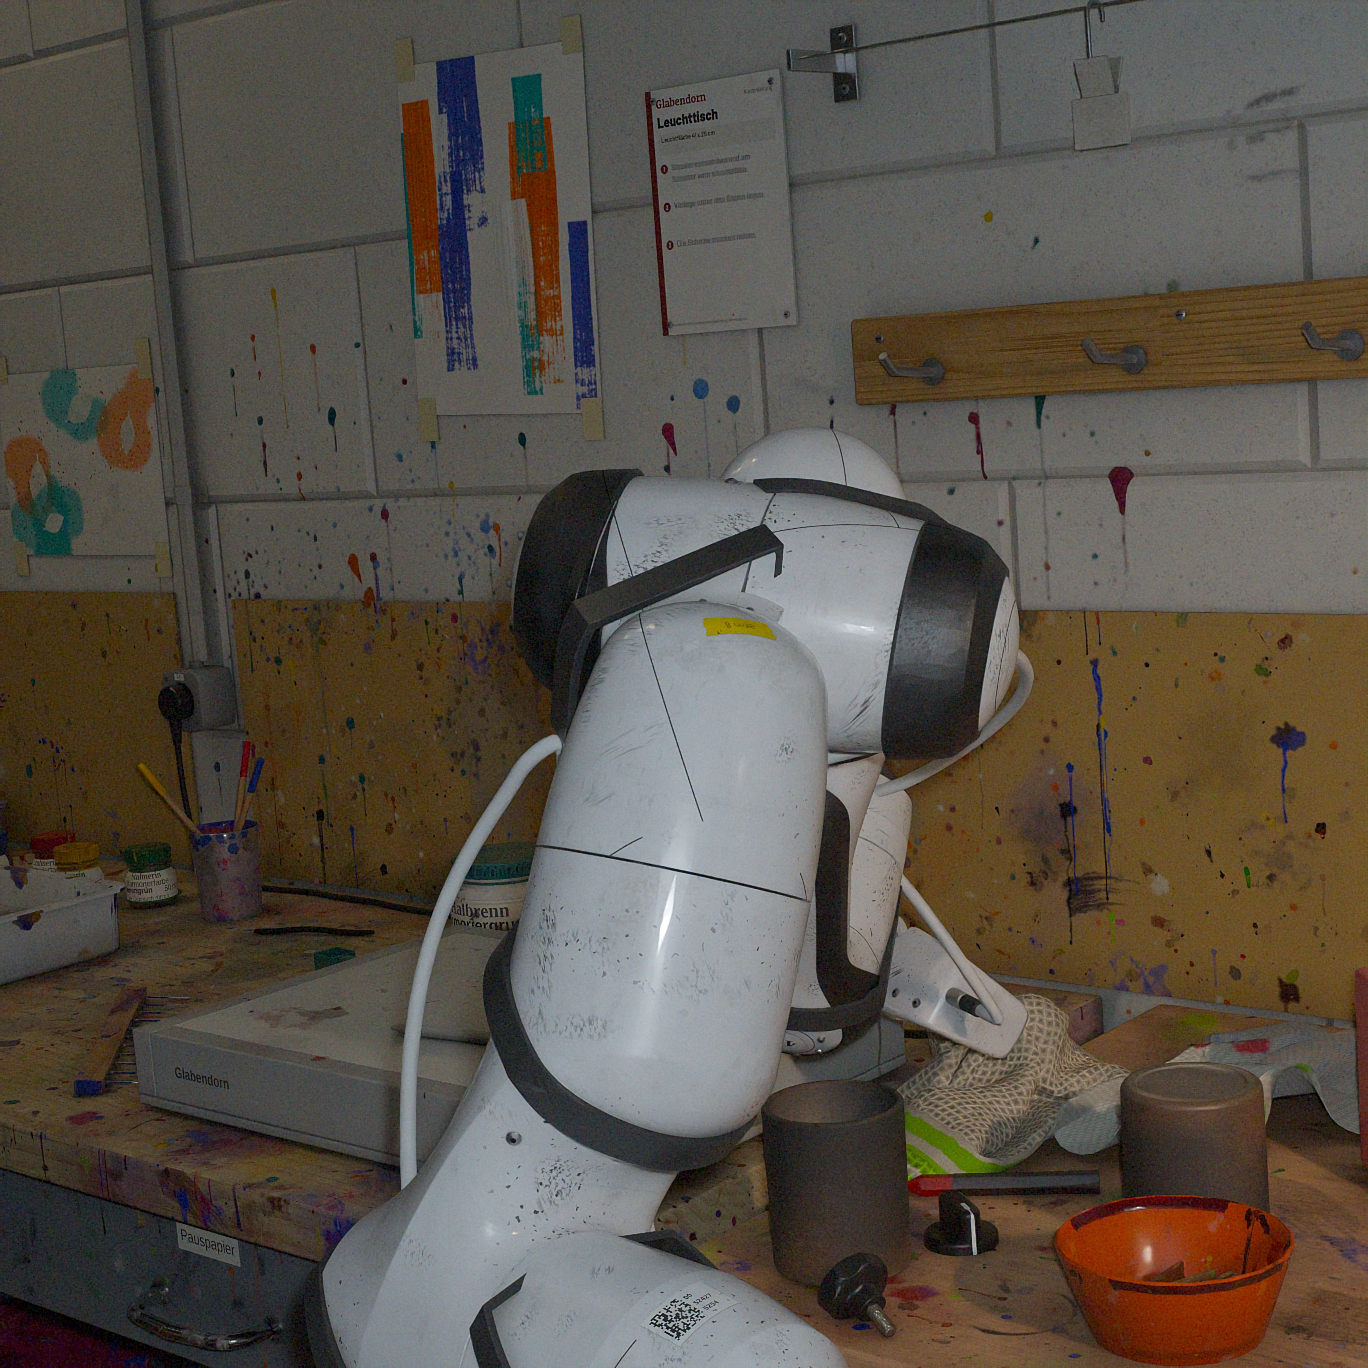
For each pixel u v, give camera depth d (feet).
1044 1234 4.442
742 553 3.085
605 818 2.826
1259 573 5.593
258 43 7.623
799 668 2.902
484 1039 5.268
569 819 2.864
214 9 7.752
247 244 7.811
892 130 6.076
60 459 8.679
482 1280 2.826
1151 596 5.793
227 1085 5.415
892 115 6.069
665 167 6.574
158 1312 5.585
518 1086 2.813
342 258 7.518
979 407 6.037
